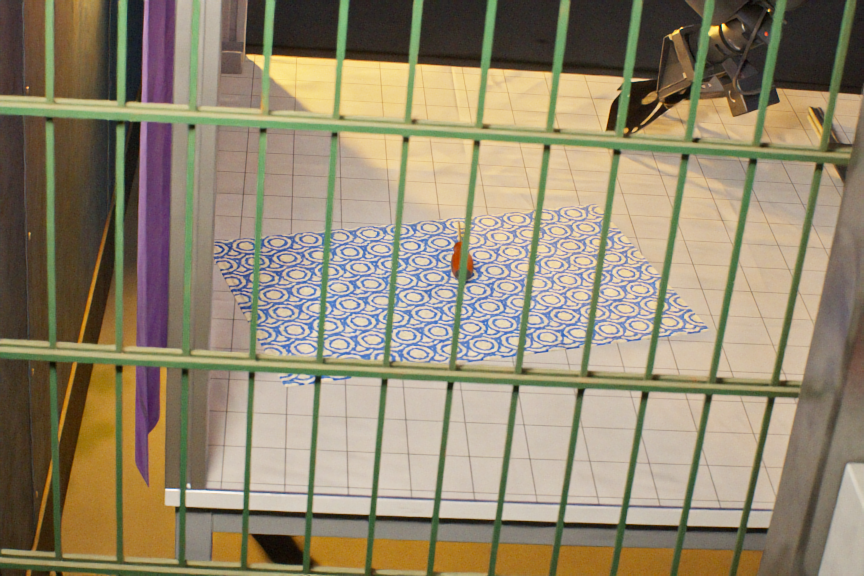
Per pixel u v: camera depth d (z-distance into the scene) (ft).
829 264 4.312
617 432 6.383
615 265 7.436
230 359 4.513
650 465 6.223
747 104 7.988
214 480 5.928
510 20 16.437
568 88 9.009
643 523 6.036
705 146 4.251
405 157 4.246
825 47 16.616
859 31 17.085
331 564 9.447
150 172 5.603
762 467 6.268
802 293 7.386
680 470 6.211
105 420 10.396
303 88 8.725
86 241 10.365
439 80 8.952
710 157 8.454
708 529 6.106
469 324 6.925
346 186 7.858
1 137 7.035
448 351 6.742
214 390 6.390
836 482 4.325
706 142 4.279
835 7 17.607
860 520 4.154
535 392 6.563
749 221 7.912
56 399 4.529
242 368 4.484
